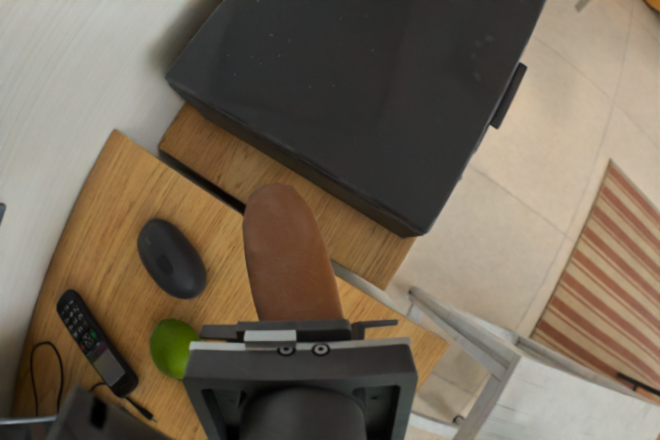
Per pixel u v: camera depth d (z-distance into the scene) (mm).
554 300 1132
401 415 164
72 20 274
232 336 173
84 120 384
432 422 999
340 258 556
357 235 557
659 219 1126
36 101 292
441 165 389
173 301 431
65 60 300
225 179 569
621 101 1166
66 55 297
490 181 1170
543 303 1141
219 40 406
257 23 405
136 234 437
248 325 174
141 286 433
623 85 1169
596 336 1116
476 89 392
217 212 435
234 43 405
